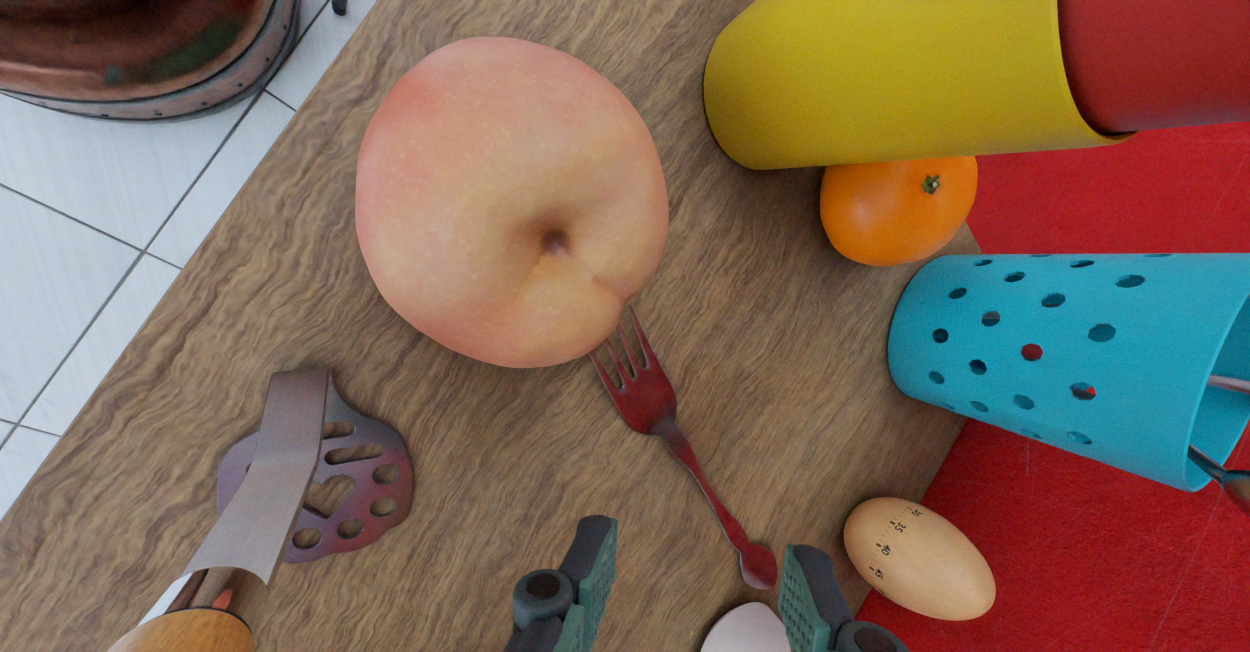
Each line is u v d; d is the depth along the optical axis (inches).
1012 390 8.31
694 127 7.02
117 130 26.98
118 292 28.53
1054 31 3.18
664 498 8.43
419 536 6.47
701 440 8.54
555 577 4.70
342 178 5.14
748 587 10.17
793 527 10.44
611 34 6.14
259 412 5.27
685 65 6.73
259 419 5.29
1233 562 8.58
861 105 4.73
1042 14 3.16
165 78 22.76
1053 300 10.32
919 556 9.44
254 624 2.47
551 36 5.81
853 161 5.87
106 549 4.91
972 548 9.47
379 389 5.80
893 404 11.19
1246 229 10.81
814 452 10.18
